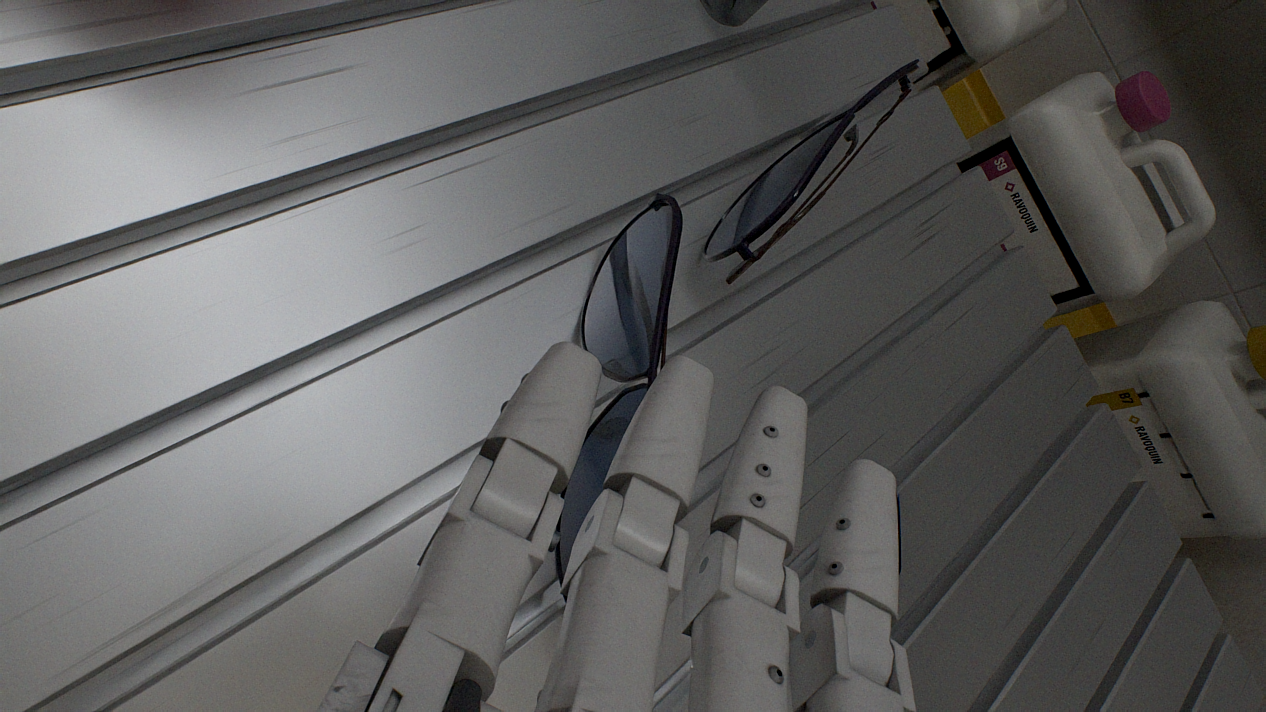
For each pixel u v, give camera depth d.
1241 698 0.449
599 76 0.324
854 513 0.140
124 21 0.236
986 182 0.448
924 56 0.720
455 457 0.255
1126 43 0.910
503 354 0.272
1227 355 0.692
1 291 0.215
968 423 0.388
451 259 0.271
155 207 0.228
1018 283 0.439
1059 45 0.960
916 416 0.370
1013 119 0.689
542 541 0.106
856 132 0.366
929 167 0.424
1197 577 0.457
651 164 0.326
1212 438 0.683
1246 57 0.838
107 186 0.223
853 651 0.122
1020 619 0.372
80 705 0.202
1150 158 0.674
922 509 0.357
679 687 0.284
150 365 0.218
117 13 0.236
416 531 0.243
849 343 0.359
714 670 0.107
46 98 0.221
